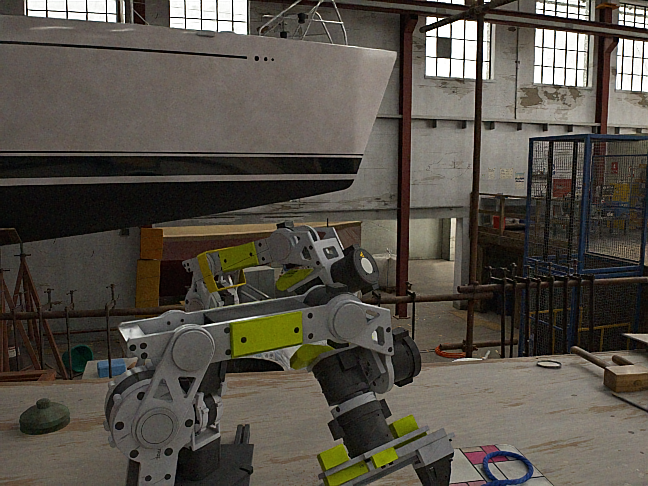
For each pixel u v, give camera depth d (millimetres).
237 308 622
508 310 14651
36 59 6163
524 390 1604
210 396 1065
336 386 648
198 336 537
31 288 8589
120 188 7548
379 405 648
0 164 6478
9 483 1108
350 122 8912
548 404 1500
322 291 655
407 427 666
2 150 6396
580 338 11344
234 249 920
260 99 7951
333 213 13795
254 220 13225
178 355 529
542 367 1818
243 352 568
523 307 10567
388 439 627
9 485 1101
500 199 13581
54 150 6730
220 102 7631
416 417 1433
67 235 7929
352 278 803
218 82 7493
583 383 1650
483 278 14838
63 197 7213
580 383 1650
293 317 591
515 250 13463
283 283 877
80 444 1280
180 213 8358
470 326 3892
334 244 870
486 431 1350
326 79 8451
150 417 523
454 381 1694
